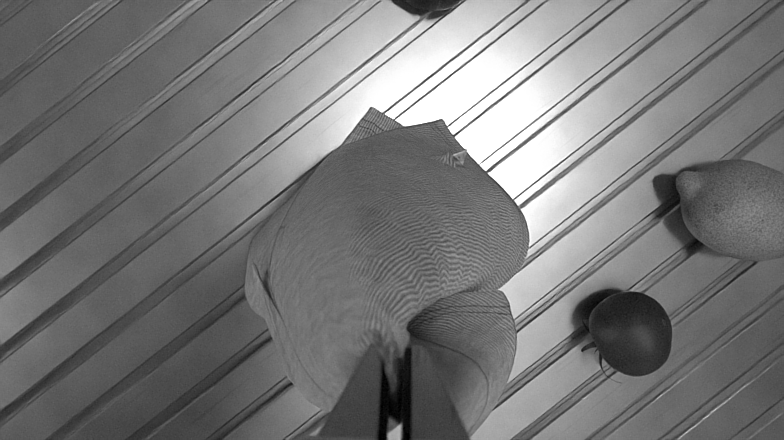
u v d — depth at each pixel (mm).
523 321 503
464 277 255
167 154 475
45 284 471
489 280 340
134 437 496
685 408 508
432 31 474
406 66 474
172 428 485
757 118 493
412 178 292
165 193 471
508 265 378
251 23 472
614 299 459
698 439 510
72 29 466
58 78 461
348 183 285
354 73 479
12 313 472
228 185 474
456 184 326
